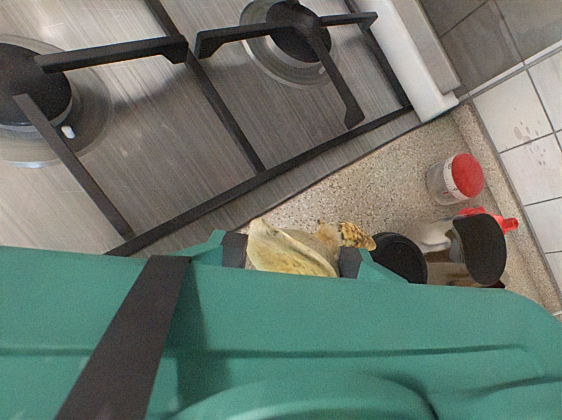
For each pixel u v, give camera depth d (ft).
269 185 0.969
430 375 0.261
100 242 0.655
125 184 0.704
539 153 1.490
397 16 1.266
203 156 0.841
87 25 0.678
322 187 1.054
